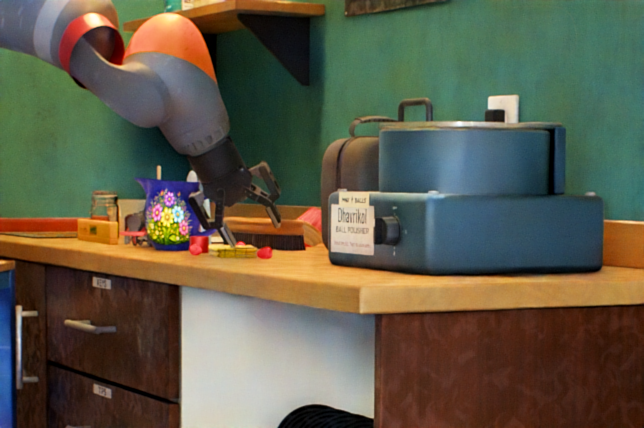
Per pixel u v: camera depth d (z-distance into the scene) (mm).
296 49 3389
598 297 2182
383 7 3137
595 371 2202
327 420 2566
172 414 2592
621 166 2527
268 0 3345
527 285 2122
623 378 2227
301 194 3471
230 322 2626
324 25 3355
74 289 2961
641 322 2235
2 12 2531
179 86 2454
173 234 2853
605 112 2557
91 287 2881
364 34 3212
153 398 2648
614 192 2544
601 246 2365
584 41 2597
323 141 3376
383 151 2368
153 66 2440
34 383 3187
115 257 2726
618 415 2228
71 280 2973
